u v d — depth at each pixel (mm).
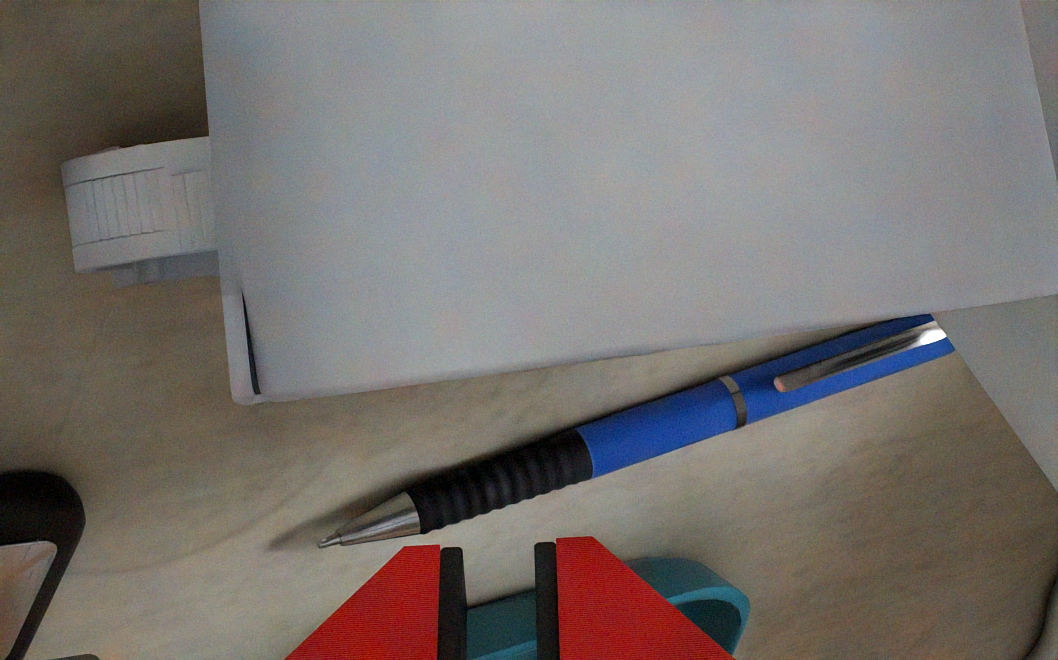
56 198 396
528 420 502
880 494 591
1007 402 441
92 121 387
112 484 458
